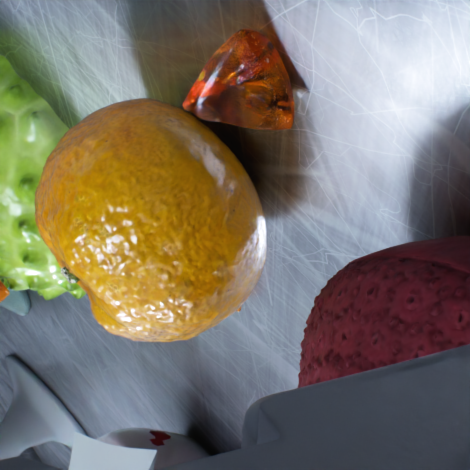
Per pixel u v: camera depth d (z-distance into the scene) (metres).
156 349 0.478
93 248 0.243
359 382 0.055
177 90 0.273
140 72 0.283
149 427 0.626
